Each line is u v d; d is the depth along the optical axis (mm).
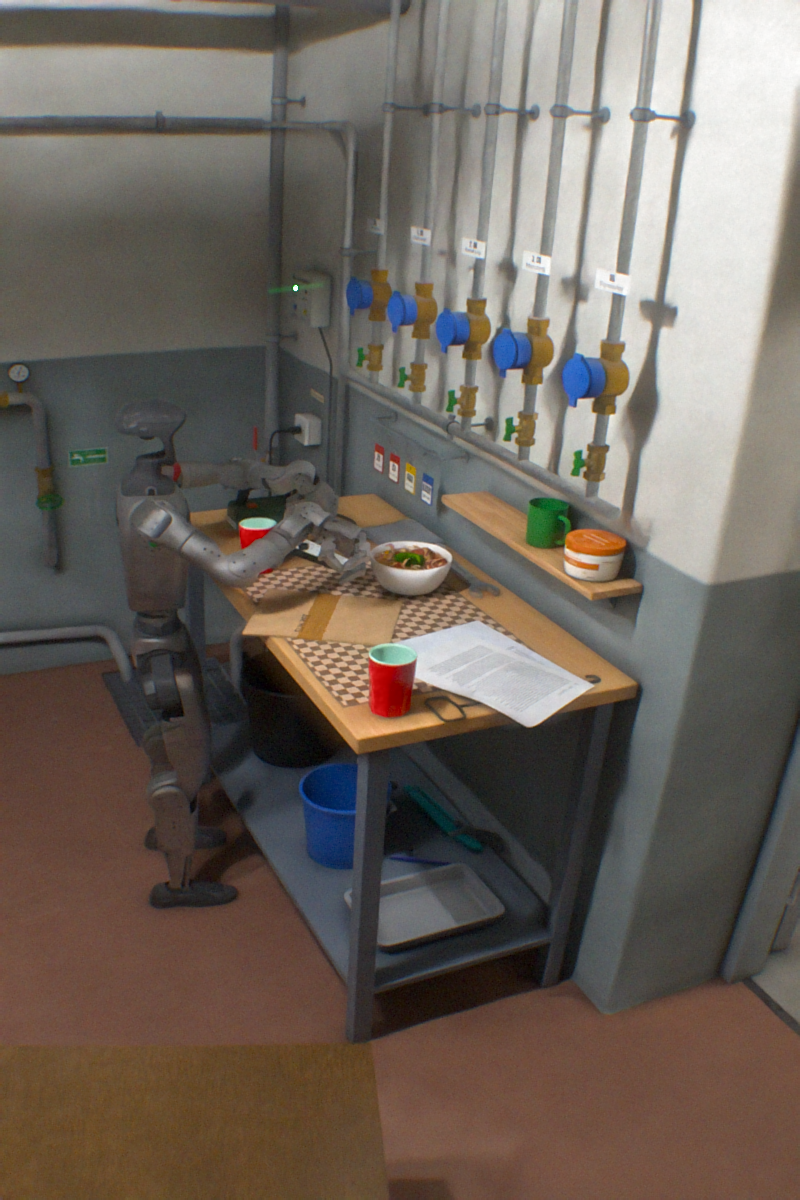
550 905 2299
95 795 2985
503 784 2578
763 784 2155
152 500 2131
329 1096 1594
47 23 2713
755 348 1622
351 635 2126
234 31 2930
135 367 3295
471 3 2110
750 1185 1901
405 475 2626
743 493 1748
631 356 1888
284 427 3503
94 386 3269
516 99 2042
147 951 2433
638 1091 2119
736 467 1715
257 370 3468
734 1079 2151
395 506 2858
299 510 2170
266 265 3313
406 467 2613
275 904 2613
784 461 1754
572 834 2174
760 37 1464
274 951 2461
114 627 3683
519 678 1982
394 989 2369
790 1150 1977
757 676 1982
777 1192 1884
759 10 1451
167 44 2875
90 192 2991
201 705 2313
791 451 1751
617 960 2251
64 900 2575
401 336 2664
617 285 1711
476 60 2139
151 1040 2186
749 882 2304
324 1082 1620
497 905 2339
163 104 2954
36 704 3417
